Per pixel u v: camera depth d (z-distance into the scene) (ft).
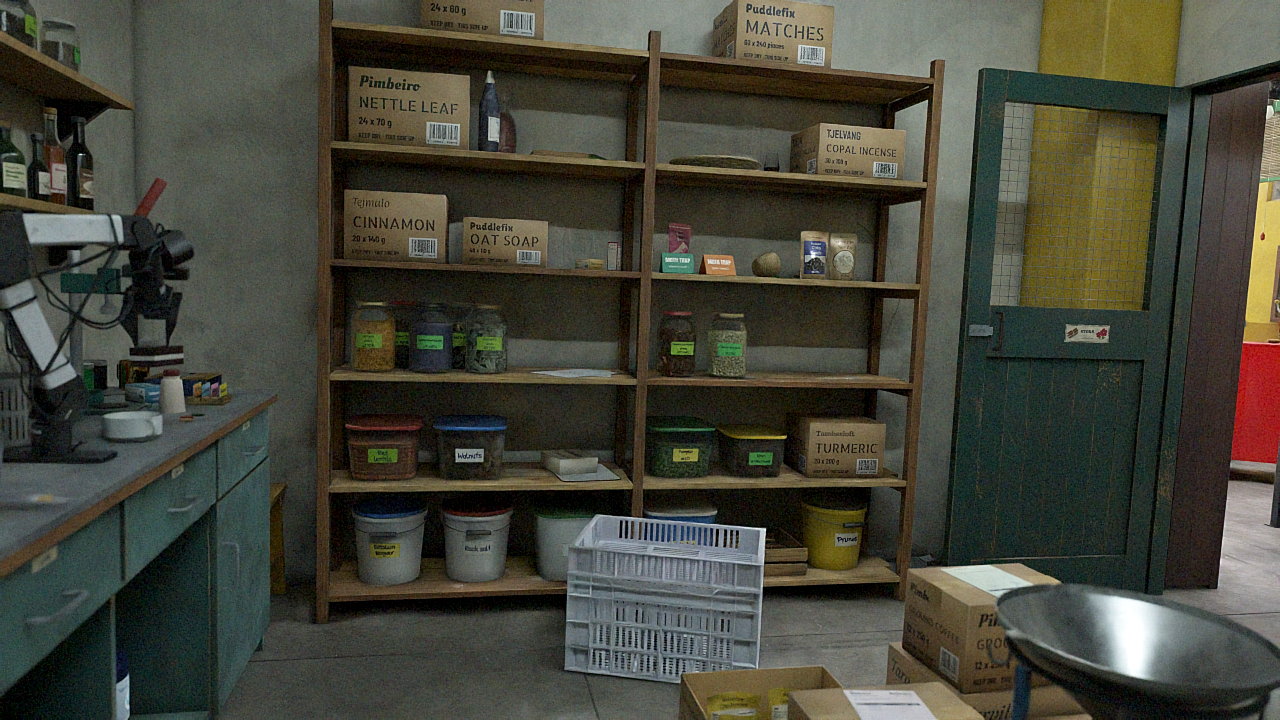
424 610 10.217
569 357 11.305
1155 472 11.602
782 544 11.816
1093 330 11.009
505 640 9.447
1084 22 11.352
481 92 10.753
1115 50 11.020
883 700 5.525
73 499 4.307
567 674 8.678
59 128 7.864
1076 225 11.426
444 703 7.984
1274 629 10.660
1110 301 11.367
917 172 12.043
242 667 7.849
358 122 9.409
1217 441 11.890
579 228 11.166
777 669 6.701
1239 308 11.750
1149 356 11.219
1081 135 11.366
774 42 10.259
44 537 3.891
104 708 5.031
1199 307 11.615
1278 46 9.819
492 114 9.797
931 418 12.463
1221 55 10.558
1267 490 18.996
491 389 11.140
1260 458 19.664
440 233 9.714
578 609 8.710
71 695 4.987
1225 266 11.636
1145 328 11.165
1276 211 26.949
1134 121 11.176
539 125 10.936
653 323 11.489
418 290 10.834
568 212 11.117
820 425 10.916
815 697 5.543
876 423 11.088
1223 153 11.454
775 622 10.264
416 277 10.814
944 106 12.028
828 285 10.536
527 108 10.885
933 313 12.305
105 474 4.855
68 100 7.854
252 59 10.190
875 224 11.992
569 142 11.033
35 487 4.512
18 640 3.820
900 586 11.136
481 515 10.166
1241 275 11.706
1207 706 3.456
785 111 11.571
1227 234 11.593
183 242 5.746
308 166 10.431
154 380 7.826
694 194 11.430
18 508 4.110
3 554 3.536
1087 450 11.207
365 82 9.383
